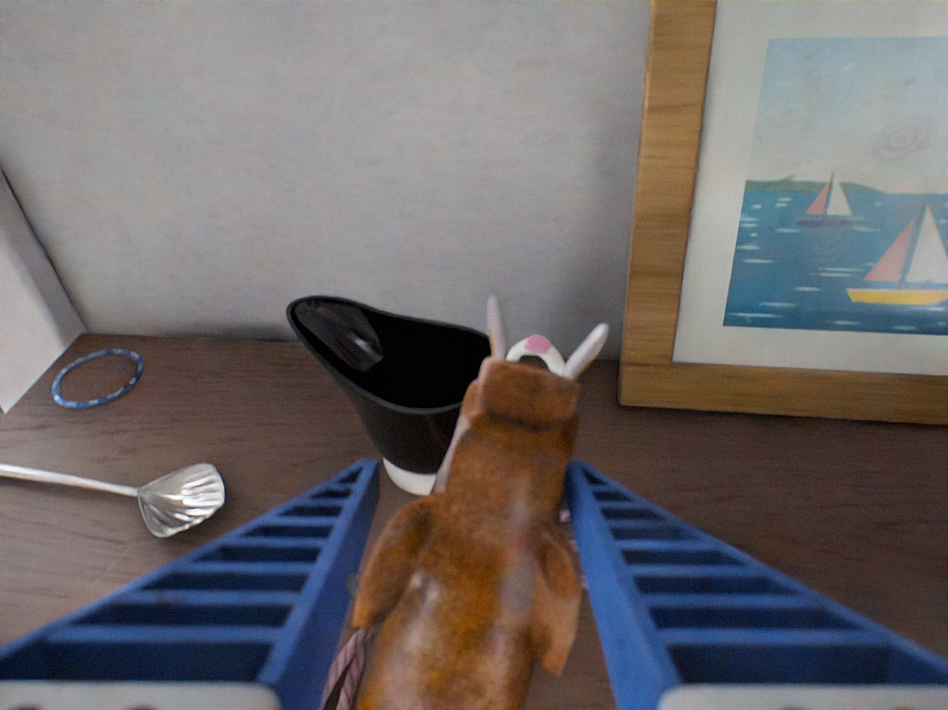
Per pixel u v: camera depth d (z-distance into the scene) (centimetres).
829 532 28.3
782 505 29.4
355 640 24.8
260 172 35.5
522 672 13.8
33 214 39.4
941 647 24.4
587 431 33.3
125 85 33.5
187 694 7.3
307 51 31.2
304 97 32.6
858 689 7.5
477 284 38.1
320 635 9.5
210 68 32.3
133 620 9.2
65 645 8.3
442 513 13.5
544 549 13.5
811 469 30.8
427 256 37.4
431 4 29.1
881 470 30.6
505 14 29.0
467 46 30.0
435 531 13.5
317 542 11.0
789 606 9.3
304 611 8.9
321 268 39.0
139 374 38.2
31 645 8.2
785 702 7.3
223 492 30.6
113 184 37.3
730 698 7.3
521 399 11.5
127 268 41.0
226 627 8.6
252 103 33.1
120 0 30.9
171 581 10.0
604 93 30.5
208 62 32.1
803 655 8.4
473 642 13.2
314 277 39.4
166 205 37.7
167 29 31.4
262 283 40.3
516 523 13.3
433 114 32.2
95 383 38.0
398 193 35.2
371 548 28.8
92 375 38.5
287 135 34.0
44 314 41.2
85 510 31.1
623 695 9.4
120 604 9.1
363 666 24.7
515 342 40.4
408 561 13.3
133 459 33.4
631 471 31.3
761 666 8.5
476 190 34.4
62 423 35.6
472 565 13.2
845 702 7.3
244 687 7.4
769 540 28.1
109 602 9.1
